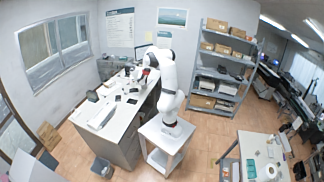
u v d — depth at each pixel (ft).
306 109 4.683
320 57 4.609
